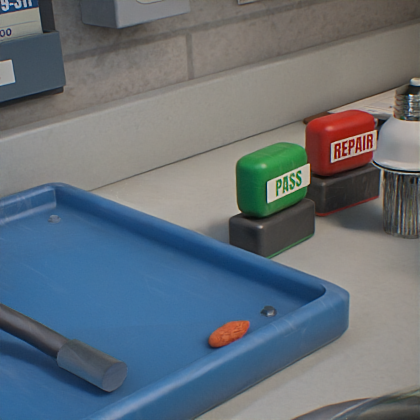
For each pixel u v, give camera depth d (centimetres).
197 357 42.4
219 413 39.9
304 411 39.5
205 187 67.2
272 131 79.3
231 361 39.5
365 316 47.0
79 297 49.3
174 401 37.8
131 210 56.6
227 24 74.9
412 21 89.6
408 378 41.3
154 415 37.2
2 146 61.7
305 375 42.2
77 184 67.2
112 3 61.3
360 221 58.9
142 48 69.9
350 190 60.2
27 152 63.2
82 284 50.8
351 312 47.6
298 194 54.4
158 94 69.7
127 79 70.0
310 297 45.6
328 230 57.9
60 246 56.2
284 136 77.7
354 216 59.8
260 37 78.0
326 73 81.8
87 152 66.8
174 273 51.2
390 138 52.7
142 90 71.3
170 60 72.2
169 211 63.2
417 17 92.0
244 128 77.1
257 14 76.8
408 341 44.4
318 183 59.0
